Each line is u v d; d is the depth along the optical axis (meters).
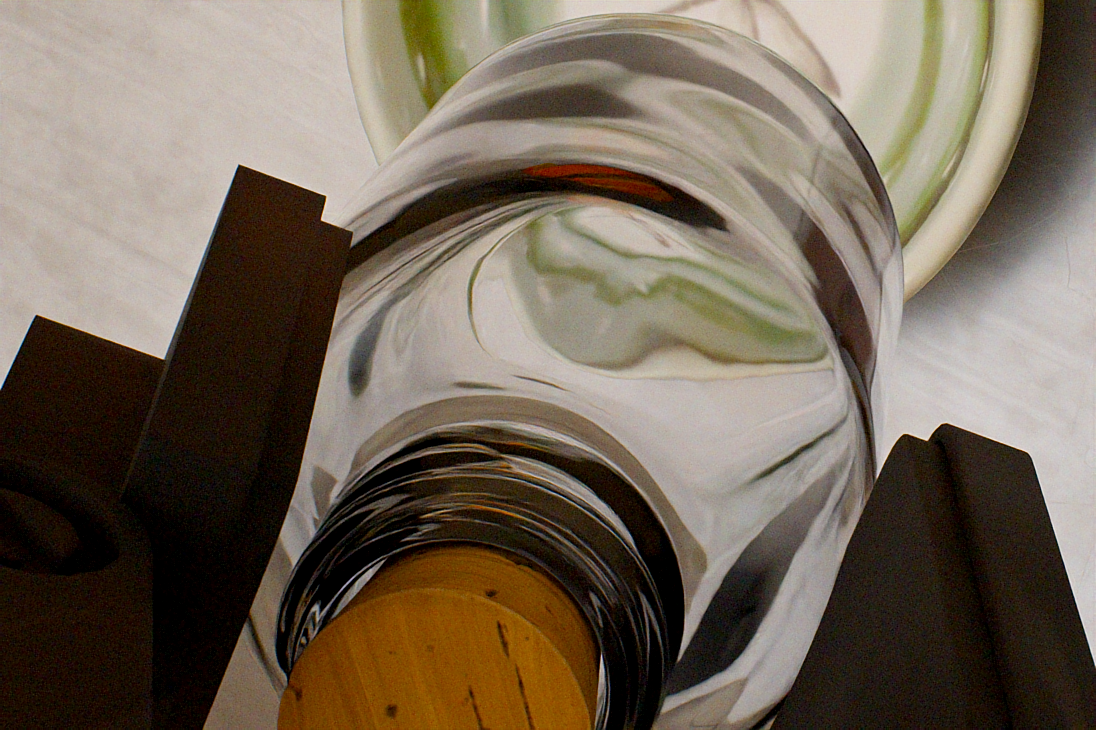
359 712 0.155
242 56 0.455
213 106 0.457
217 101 0.457
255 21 0.454
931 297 0.416
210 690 0.145
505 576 0.158
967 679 0.154
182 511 0.141
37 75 0.469
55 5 0.467
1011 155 0.389
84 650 0.126
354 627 0.154
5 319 0.473
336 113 0.449
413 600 0.153
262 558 0.143
